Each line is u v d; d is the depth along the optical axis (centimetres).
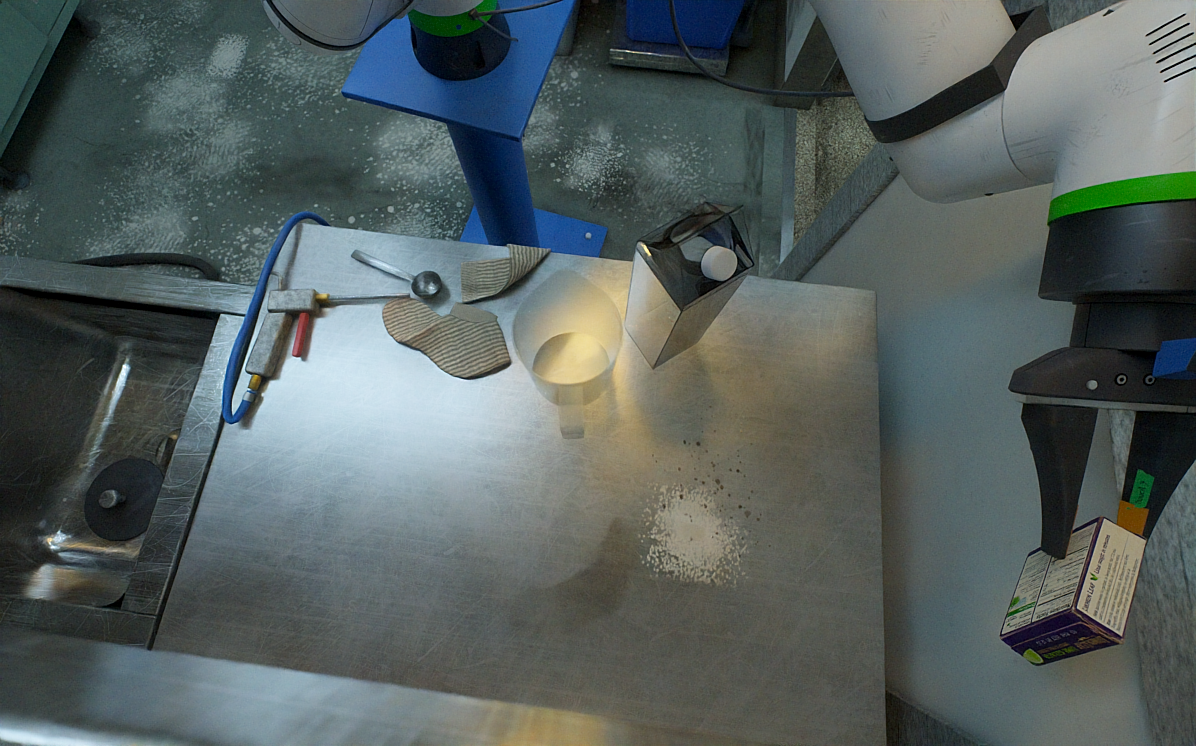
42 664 7.4
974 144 38.0
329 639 55.2
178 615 55.9
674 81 173.1
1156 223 28.5
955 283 63.1
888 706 64.0
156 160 165.0
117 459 82.1
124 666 7.8
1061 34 33.3
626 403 62.1
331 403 62.1
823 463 60.2
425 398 62.2
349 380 62.8
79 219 159.3
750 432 61.1
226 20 180.2
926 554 62.2
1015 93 34.8
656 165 164.4
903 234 76.1
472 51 75.0
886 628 68.3
